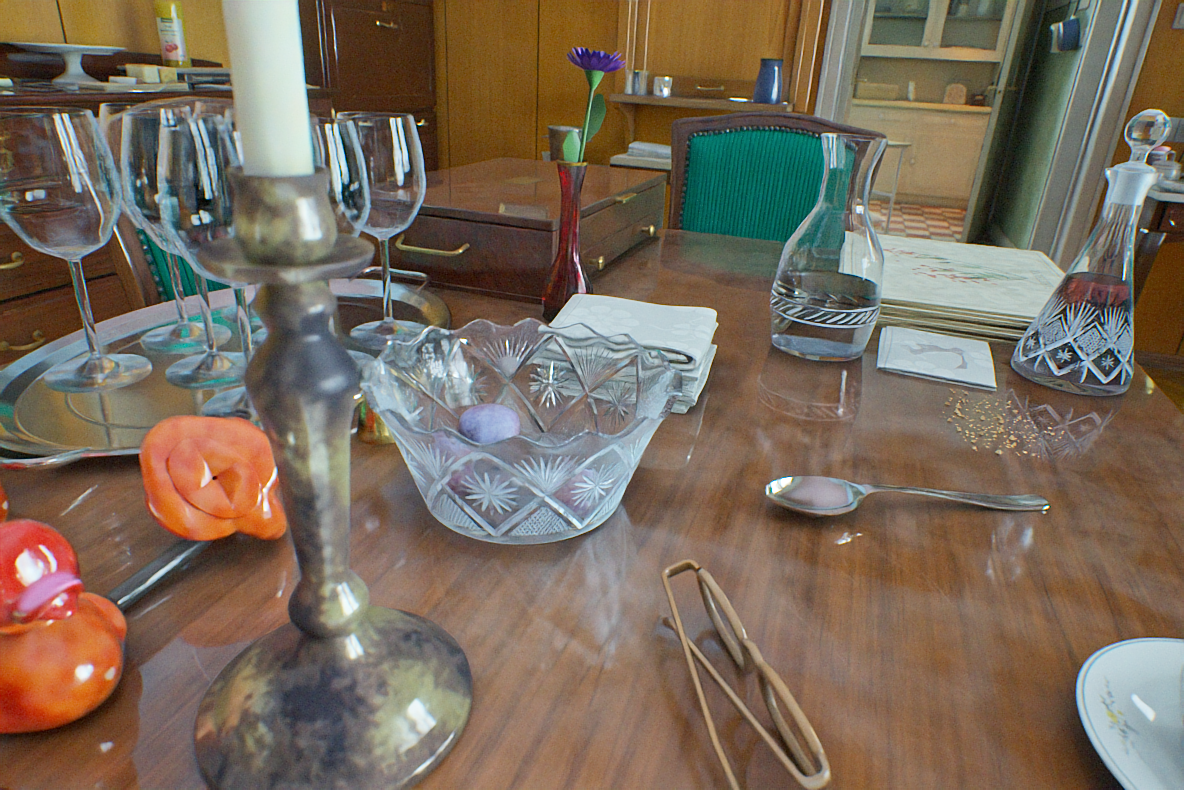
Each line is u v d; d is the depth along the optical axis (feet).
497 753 1.037
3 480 1.601
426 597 1.327
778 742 1.079
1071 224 10.006
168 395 1.993
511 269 2.926
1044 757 1.079
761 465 1.836
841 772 1.038
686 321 2.297
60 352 2.174
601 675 1.179
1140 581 1.480
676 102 10.110
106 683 1.041
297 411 0.848
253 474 1.351
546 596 1.346
